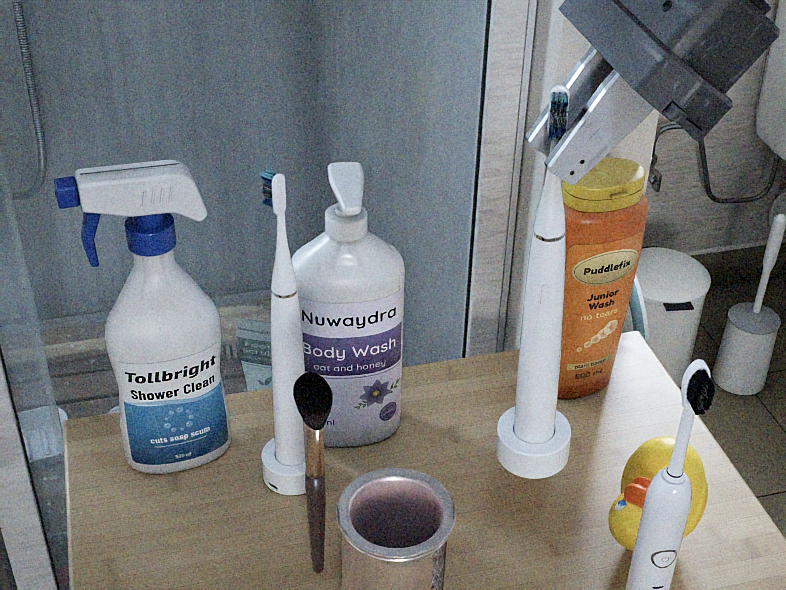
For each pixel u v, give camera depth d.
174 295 0.806
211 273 2.131
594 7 0.574
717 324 2.386
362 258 0.824
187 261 2.102
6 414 1.028
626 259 0.895
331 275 0.823
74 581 0.808
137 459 0.884
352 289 0.826
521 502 0.879
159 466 0.887
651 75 0.527
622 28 0.553
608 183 0.852
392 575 0.699
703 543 0.850
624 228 0.874
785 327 2.383
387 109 1.449
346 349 0.858
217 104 1.932
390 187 1.493
